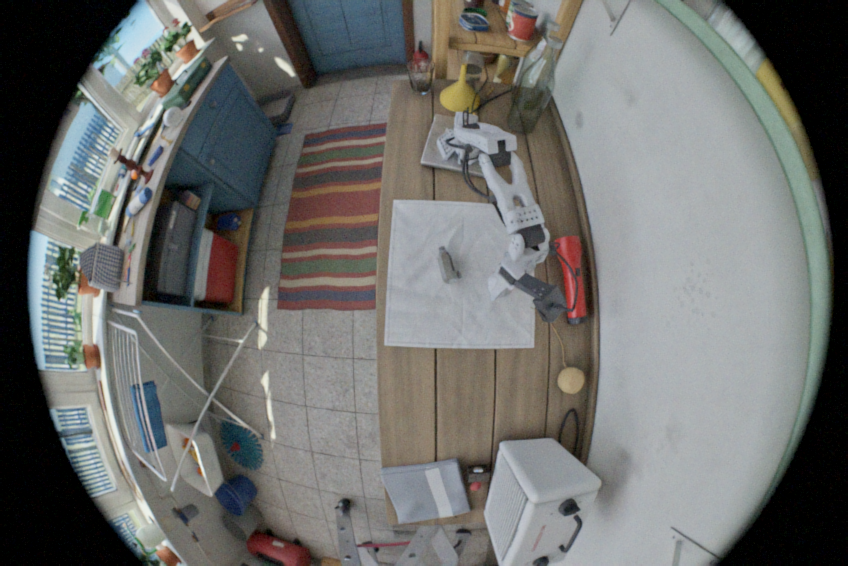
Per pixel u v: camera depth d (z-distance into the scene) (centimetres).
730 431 11.0
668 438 22.9
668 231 28.6
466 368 50.1
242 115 101.4
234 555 65.7
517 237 34.7
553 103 58.9
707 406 17.1
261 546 80.9
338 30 119.8
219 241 109.7
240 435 118.4
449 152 54.0
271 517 107.4
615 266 44.3
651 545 13.1
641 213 35.0
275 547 85.2
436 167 56.5
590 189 51.3
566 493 25.4
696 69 11.9
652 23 14.2
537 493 26.1
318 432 121.9
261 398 124.1
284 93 150.2
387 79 160.2
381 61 158.1
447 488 45.0
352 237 138.6
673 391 25.0
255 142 121.3
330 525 109.5
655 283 32.4
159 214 72.6
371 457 120.1
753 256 12.0
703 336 20.8
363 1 97.1
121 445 30.2
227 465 113.7
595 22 28.2
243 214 132.0
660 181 28.6
